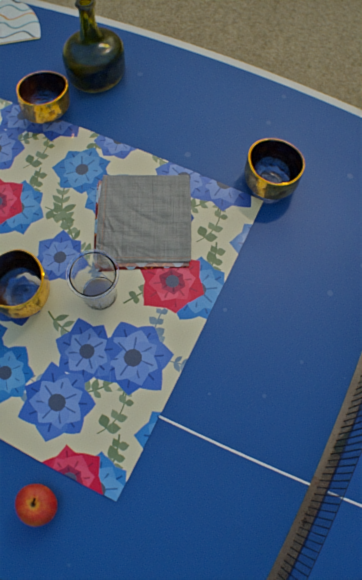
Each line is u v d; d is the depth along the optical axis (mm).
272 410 826
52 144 999
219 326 875
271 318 882
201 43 2115
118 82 1063
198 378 843
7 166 979
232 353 859
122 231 922
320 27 2182
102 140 1003
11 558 729
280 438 810
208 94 1054
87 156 989
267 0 2241
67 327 866
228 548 746
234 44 2117
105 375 839
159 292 892
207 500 773
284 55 2102
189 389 836
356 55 2124
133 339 862
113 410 819
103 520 758
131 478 783
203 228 937
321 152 1008
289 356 858
